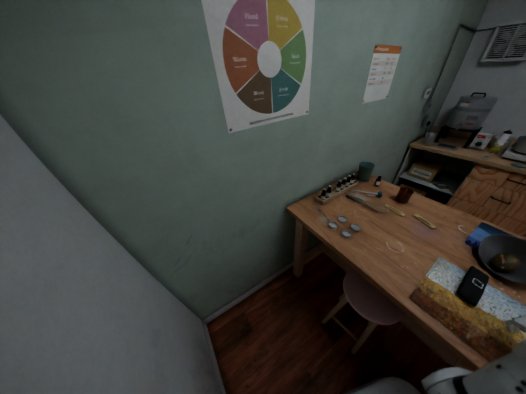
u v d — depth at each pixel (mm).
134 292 586
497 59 1316
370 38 792
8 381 188
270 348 1140
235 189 809
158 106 494
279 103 707
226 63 532
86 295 383
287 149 862
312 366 1038
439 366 865
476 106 1377
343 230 852
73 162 448
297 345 1138
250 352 1132
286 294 1436
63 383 250
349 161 1260
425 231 805
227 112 612
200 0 425
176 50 452
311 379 988
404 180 2151
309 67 697
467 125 1474
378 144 1385
